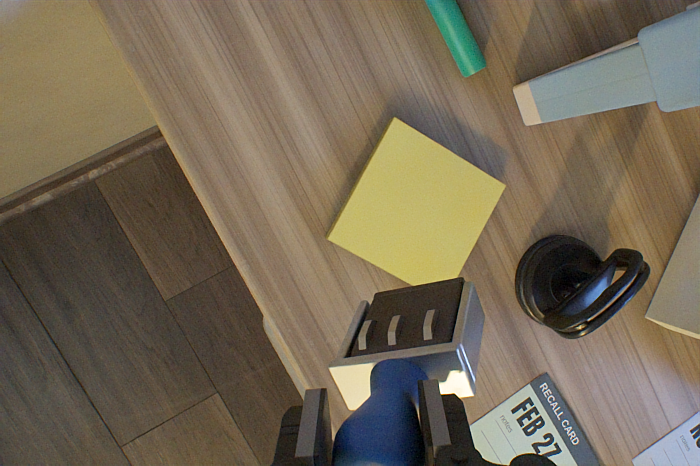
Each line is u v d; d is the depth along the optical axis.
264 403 1.115
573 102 0.310
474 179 0.359
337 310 0.357
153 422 1.072
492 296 0.378
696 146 0.404
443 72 0.361
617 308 0.324
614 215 0.394
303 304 0.352
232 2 0.331
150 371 1.065
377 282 0.361
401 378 0.215
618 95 0.275
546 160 0.380
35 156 0.727
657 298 0.400
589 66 0.286
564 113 0.322
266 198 0.343
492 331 0.380
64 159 0.844
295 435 0.191
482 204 0.361
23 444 1.027
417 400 0.216
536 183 0.379
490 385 0.382
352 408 0.238
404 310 0.250
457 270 0.361
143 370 1.062
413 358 0.219
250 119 0.337
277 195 0.344
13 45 0.371
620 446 0.407
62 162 0.860
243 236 0.341
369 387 0.231
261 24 0.335
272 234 0.345
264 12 0.335
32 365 1.021
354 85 0.349
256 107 0.338
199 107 0.331
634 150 0.393
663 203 0.401
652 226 0.401
